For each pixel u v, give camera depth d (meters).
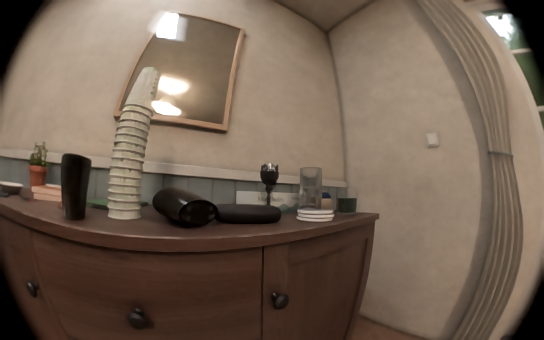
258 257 0.265
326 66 1.134
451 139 0.480
